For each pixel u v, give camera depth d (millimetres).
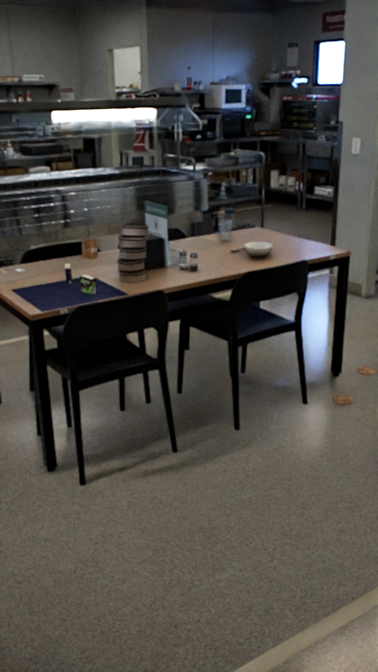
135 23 8579
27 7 9493
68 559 2344
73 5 9587
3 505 2653
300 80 8953
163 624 2054
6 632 2033
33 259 3433
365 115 4765
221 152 9561
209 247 3646
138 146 8582
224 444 3078
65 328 2559
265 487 2744
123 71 10578
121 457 2983
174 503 2649
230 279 3117
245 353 3776
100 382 2753
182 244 3720
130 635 2015
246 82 9451
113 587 2209
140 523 2531
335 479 2792
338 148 5043
